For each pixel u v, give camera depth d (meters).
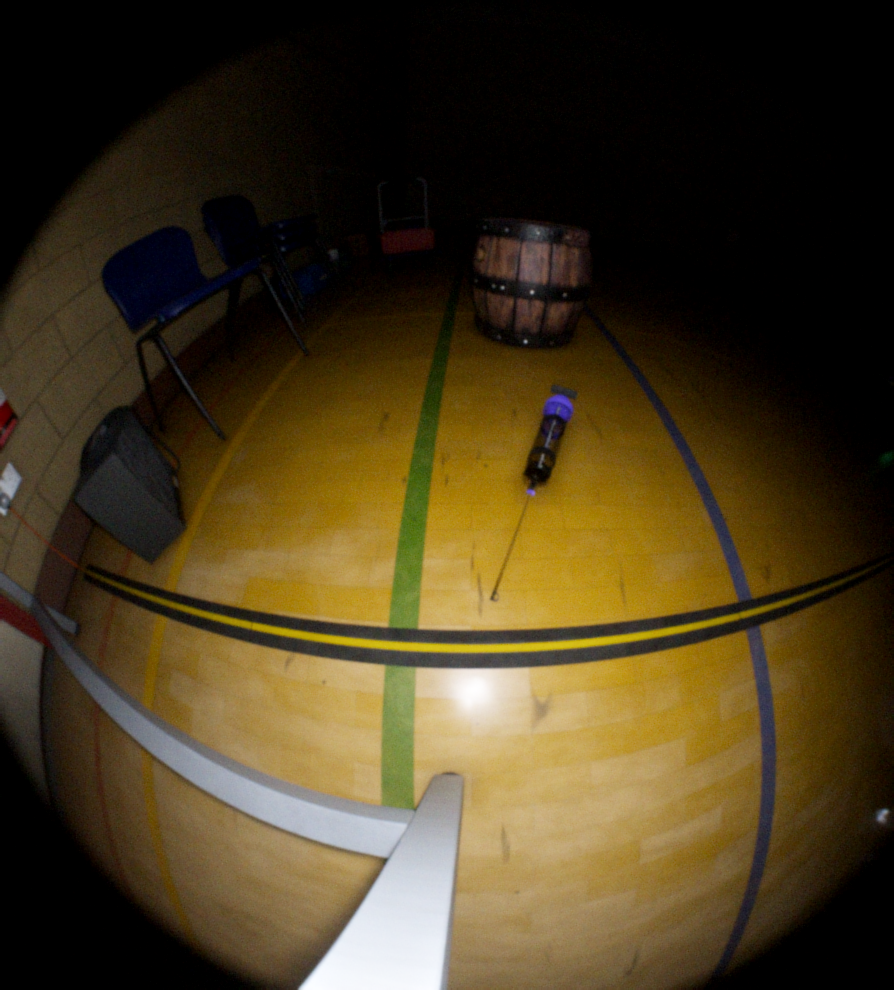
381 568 0.523
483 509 0.600
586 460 0.685
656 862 0.211
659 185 3.231
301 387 0.855
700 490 0.650
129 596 0.410
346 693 0.398
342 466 0.656
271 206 1.078
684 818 0.257
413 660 0.433
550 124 2.446
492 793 0.322
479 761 0.352
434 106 2.078
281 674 0.401
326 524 0.570
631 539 0.569
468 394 0.814
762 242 3.415
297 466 0.656
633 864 0.219
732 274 4.586
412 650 0.437
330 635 0.440
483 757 0.356
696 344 1.258
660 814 0.273
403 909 0.052
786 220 2.449
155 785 0.185
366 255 2.435
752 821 0.205
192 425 0.779
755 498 0.648
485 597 0.501
